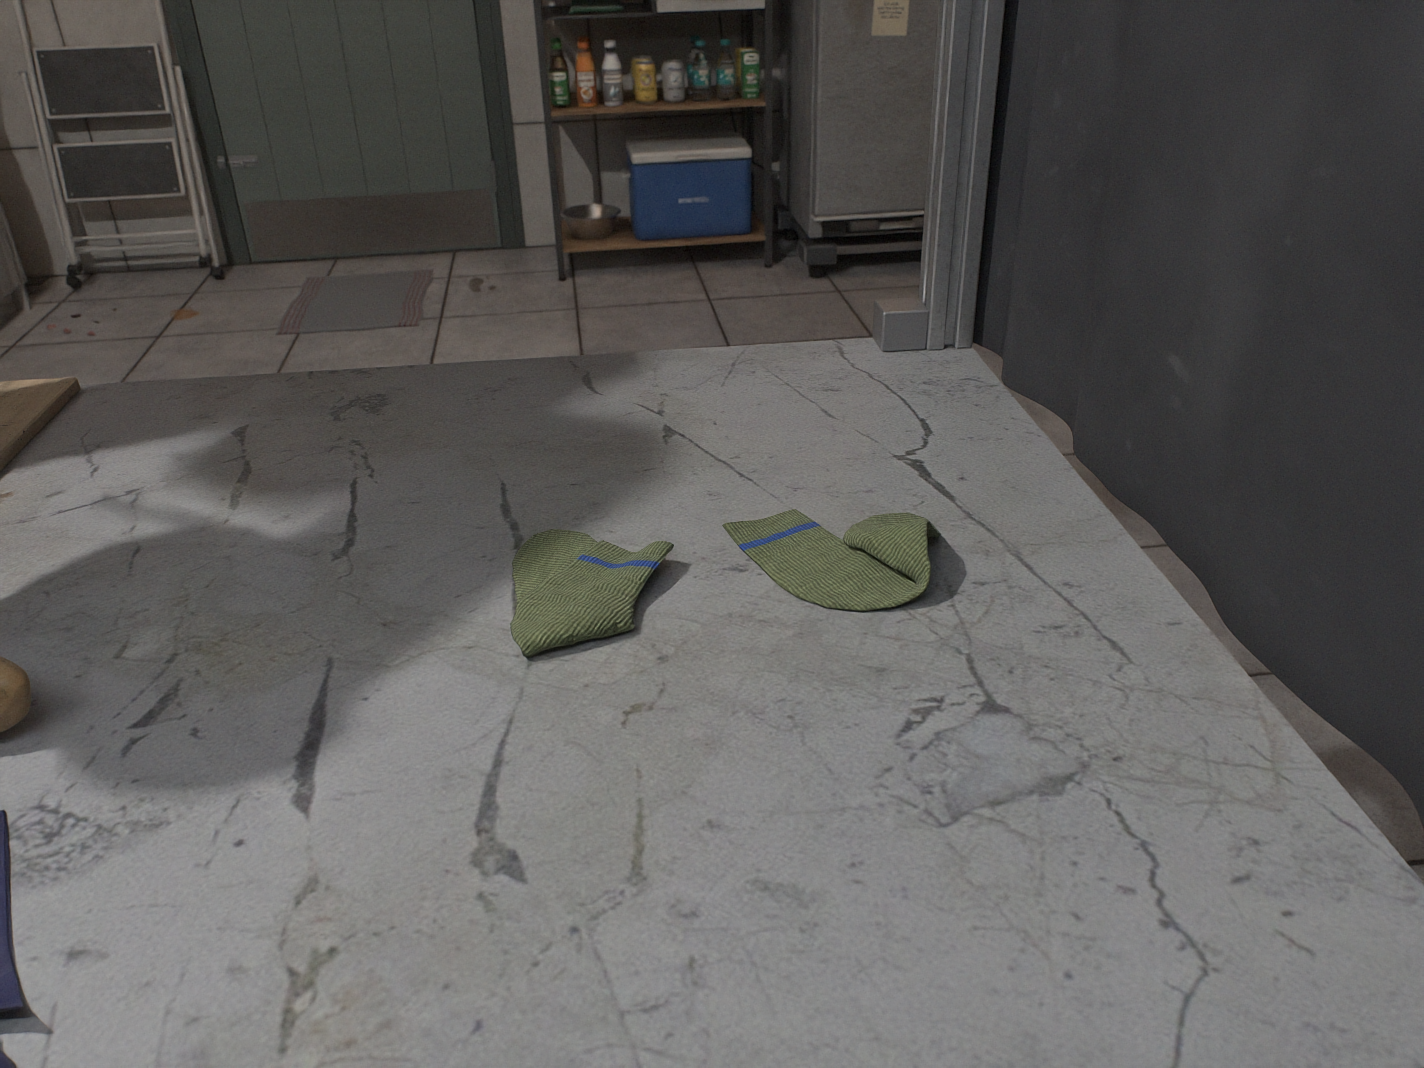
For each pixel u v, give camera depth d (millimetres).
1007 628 623
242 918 460
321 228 3851
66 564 706
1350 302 498
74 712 579
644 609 648
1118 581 661
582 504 758
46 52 3431
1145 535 2181
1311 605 547
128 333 3311
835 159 3338
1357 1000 415
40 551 721
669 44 3720
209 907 466
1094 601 644
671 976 431
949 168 907
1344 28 490
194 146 3576
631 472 797
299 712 574
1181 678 581
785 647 613
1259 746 535
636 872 477
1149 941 440
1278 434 557
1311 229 521
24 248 3764
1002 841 487
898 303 984
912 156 3364
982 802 508
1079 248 797
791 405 890
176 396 935
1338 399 513
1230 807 501
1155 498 708
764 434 846
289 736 558
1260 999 417
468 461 818
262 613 653
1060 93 782
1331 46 502
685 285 3576
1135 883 465
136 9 3467
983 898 460
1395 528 491
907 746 541
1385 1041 401
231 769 538
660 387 928
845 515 736
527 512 750
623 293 3523
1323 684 547
